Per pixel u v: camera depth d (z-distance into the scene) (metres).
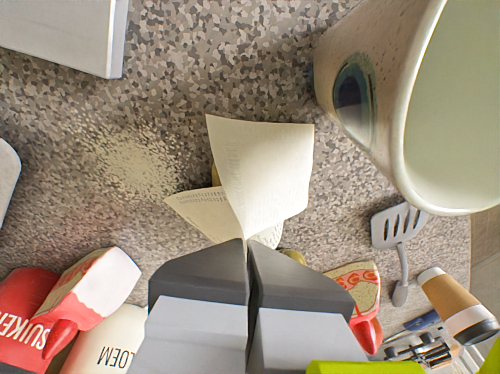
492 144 0.071
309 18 0.112
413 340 0.535
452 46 0.083
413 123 0.102
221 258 0.066
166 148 0.150
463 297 0.238
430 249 0.263
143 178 0.163
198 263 0.058
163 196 0.175
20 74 0.114
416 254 0.266
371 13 0.052
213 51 0.118
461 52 0.080
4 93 0.118
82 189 0.166
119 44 0.106
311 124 0.137
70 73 0.117
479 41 0.071
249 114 0.142
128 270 0.213
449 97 0.090
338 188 0.186
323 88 0.092
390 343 0.519
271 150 0.128
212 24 0.111
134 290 0.261
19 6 0.083
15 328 0.169
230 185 0.100
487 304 1.927
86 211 0.180
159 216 0.189
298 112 0.144
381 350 0.552
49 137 0.139
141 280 0.248
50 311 0.159
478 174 0.070
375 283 0.227
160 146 0.150
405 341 0.527
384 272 0.286
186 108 0.136
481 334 0.202
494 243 1.989
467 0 0.064
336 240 0.231
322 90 0.094
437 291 0.264
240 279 0.050
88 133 0.140
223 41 0.116
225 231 0.149
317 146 0.160
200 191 0.148
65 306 0.159
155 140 0.147
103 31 0.095
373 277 0.233
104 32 0.095
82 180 0.161
